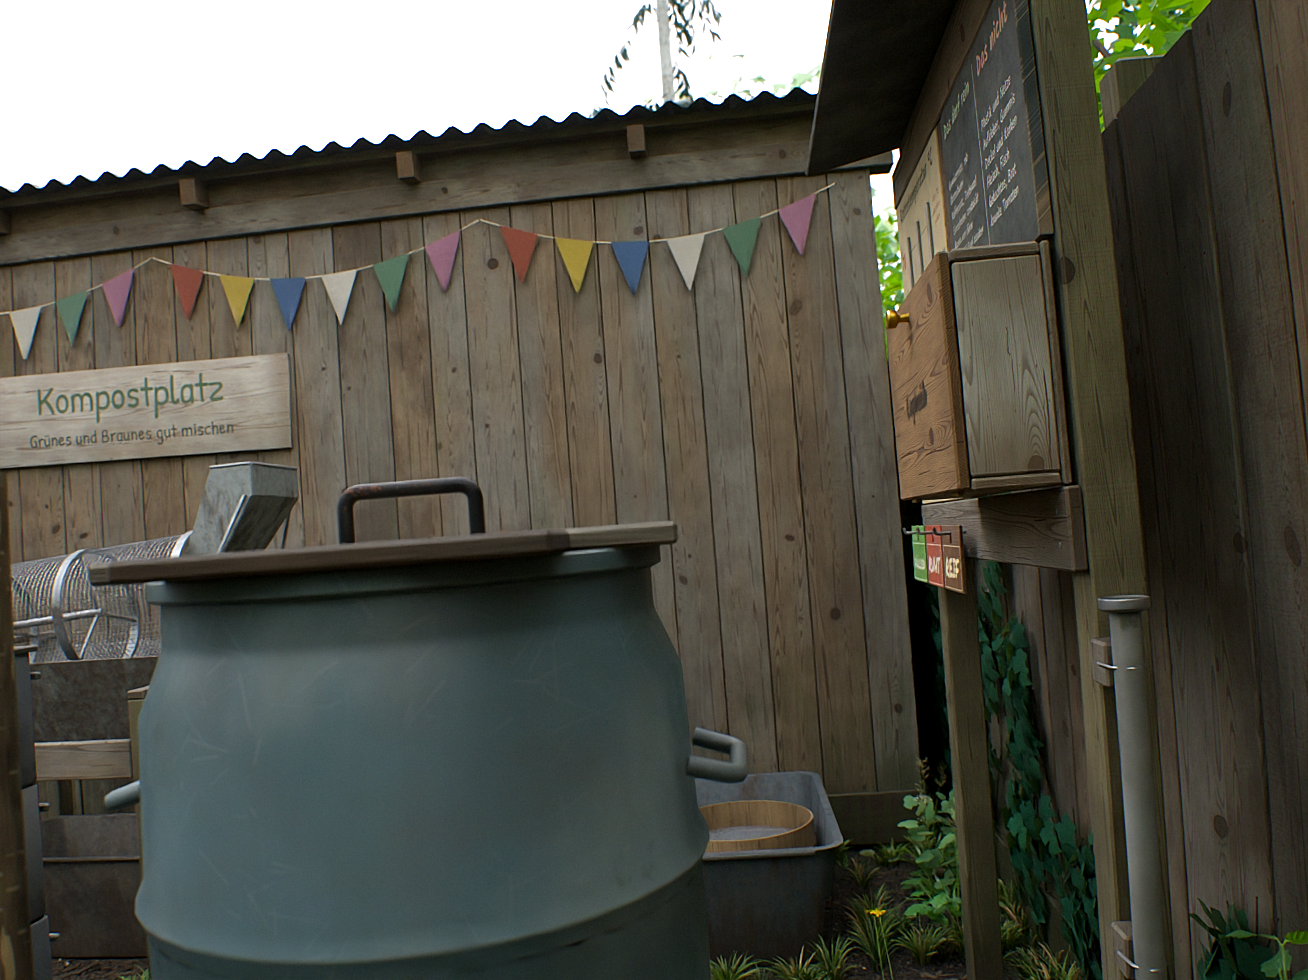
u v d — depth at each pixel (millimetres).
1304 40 978
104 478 3300
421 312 3219
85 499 3305
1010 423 1176
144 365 3280
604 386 3155
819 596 3073
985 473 1177
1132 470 1152
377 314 3232
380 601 597
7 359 3347
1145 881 1057
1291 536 1090
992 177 1361
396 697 584
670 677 709
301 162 3225
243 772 584
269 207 3261
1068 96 1173
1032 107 1185
